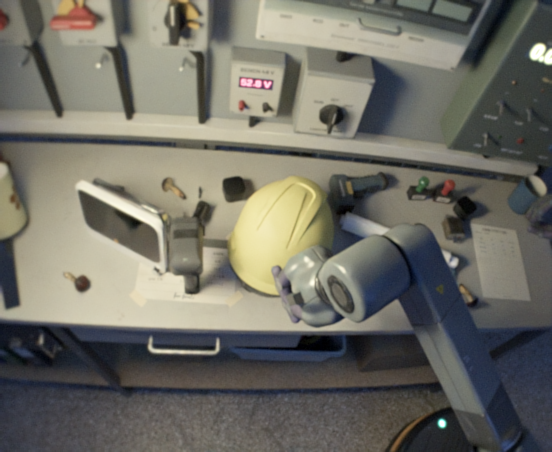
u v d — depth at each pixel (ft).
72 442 4.395
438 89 3.082
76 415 4.552
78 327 2.680
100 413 4.653
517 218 3.952
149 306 2.699
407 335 4.818
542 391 6.370
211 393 5.158
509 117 2.969
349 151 3.446
